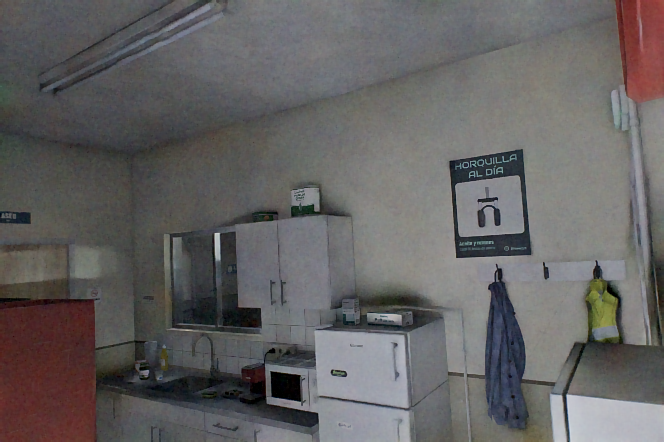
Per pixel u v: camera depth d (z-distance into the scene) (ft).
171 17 6.544
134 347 14.598
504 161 8.409
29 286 12.195
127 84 9.285
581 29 7.779
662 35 1.086
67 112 10.753
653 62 1.148
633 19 1.087
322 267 9.314
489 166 8.558
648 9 1.057
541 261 8.016
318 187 10.136
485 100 8.645
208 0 6.167
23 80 8.834
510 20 7.467
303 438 8.404
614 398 1.799
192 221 13.228
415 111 9.438
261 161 11.794
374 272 9.856
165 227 13.915
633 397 1.799
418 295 9.277
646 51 1.126
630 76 1.227
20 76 8.647
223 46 7.860
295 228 9.736
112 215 14.335
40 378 0.973
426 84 9.321
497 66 8.541
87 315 1.068
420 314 9.240
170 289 14.001
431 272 9.138
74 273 13.162
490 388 7.892
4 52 7.675
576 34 7.819
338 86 9.983
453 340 8.846
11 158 12.077
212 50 7.987
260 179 11.794
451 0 6.780
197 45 7.776
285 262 9.861
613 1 7.041
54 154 13.009
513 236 8.281
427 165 9.255
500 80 8.503
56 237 12.870
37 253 12.427
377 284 9.807
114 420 11.778
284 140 11.383
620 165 7.404
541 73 8.111
